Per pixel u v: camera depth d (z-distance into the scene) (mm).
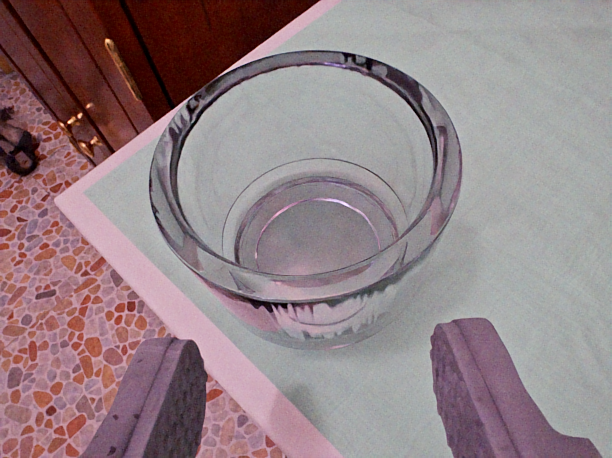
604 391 157
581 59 234
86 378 952
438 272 184
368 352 170
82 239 1124
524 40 244
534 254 183
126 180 221
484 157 209
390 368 167
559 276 178
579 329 167
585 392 157
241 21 348
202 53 339
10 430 913
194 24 319
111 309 1025
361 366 168
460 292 179
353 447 155
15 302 1055
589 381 159
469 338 91
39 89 793
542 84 228
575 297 173
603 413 153
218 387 920
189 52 330
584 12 251
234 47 358
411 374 165
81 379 952
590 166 202
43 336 1007
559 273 179
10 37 609
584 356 163
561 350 164
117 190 219
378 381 165
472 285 180
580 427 152
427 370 165
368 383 165
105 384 942
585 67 231
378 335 173
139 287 193
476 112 223
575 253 182
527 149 209
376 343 172
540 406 156
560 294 174
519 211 194
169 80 331
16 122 1349
